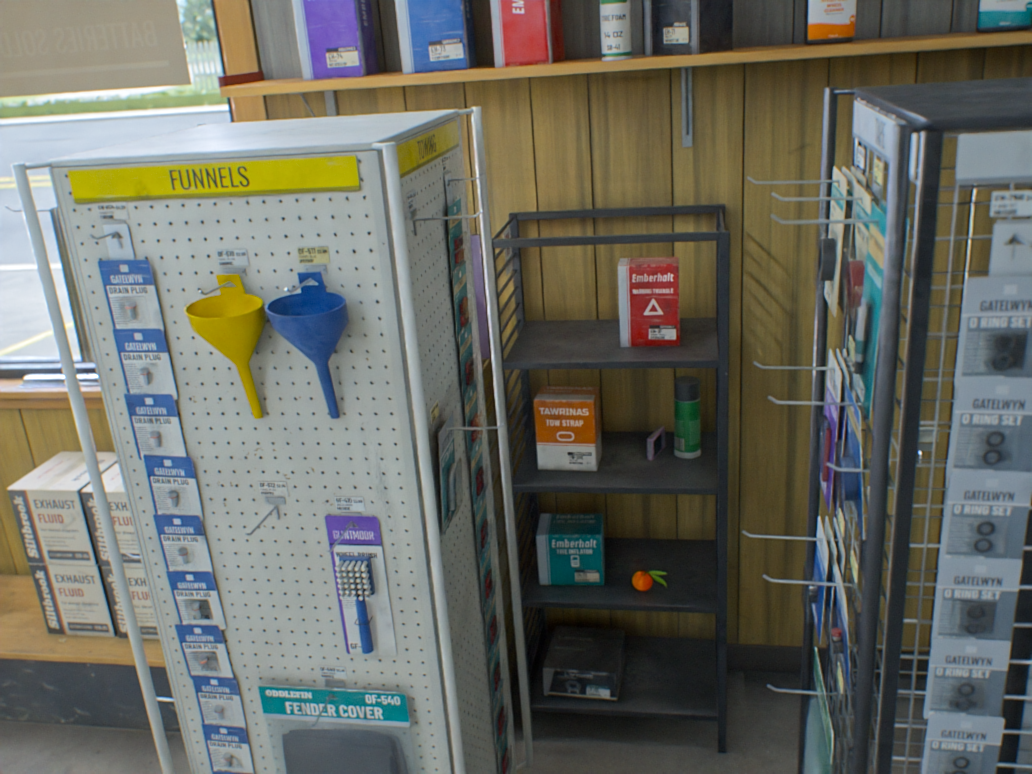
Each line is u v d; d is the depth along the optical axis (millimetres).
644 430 2634
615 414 2632
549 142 2401
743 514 2674
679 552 2641
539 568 2517
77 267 1473
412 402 1421
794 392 2524
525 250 2511
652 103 2326
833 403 1276
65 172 1421
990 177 940
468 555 1851
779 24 2217
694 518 2704
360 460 1510
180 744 2720
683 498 2688
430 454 1453
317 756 1701
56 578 2761
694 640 2806
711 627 2821
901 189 926
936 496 2559
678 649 2772
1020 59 2158
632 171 2392
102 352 1521
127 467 1591
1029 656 1358
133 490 1606
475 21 2329
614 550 2675
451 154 1739
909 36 2158
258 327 1389
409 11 2129
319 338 1367
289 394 1490
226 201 1394
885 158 1125
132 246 1445
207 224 1412
